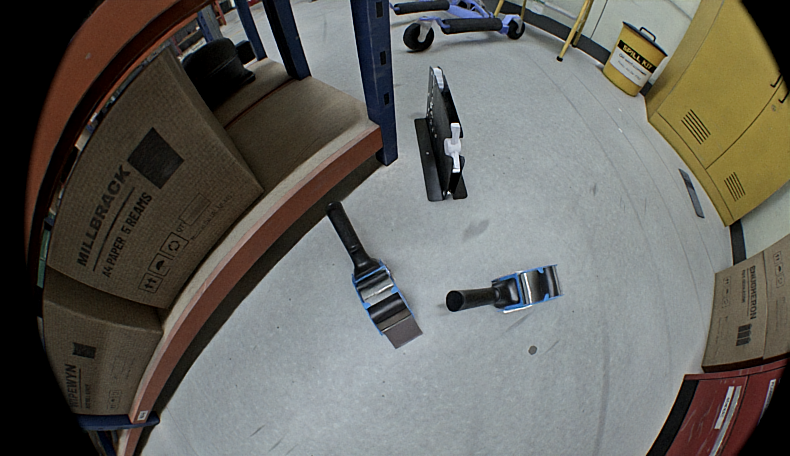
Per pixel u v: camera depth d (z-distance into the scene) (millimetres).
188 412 218
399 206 445
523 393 305
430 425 285
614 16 605
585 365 317
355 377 318
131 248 131
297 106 405
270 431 251
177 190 177
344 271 391
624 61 657
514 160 504
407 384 317
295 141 361
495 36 863
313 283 380
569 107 627
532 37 933
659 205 481
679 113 505
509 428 277
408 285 385
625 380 289
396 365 330
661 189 512
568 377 311
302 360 322
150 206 146
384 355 336
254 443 230
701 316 315
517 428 276
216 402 254
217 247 276
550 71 738
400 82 622
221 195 246
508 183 476
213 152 200
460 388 314
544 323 357
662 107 576
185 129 149
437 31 841
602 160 531
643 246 421
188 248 230
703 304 331
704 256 405
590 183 491
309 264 393
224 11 3170
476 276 394
